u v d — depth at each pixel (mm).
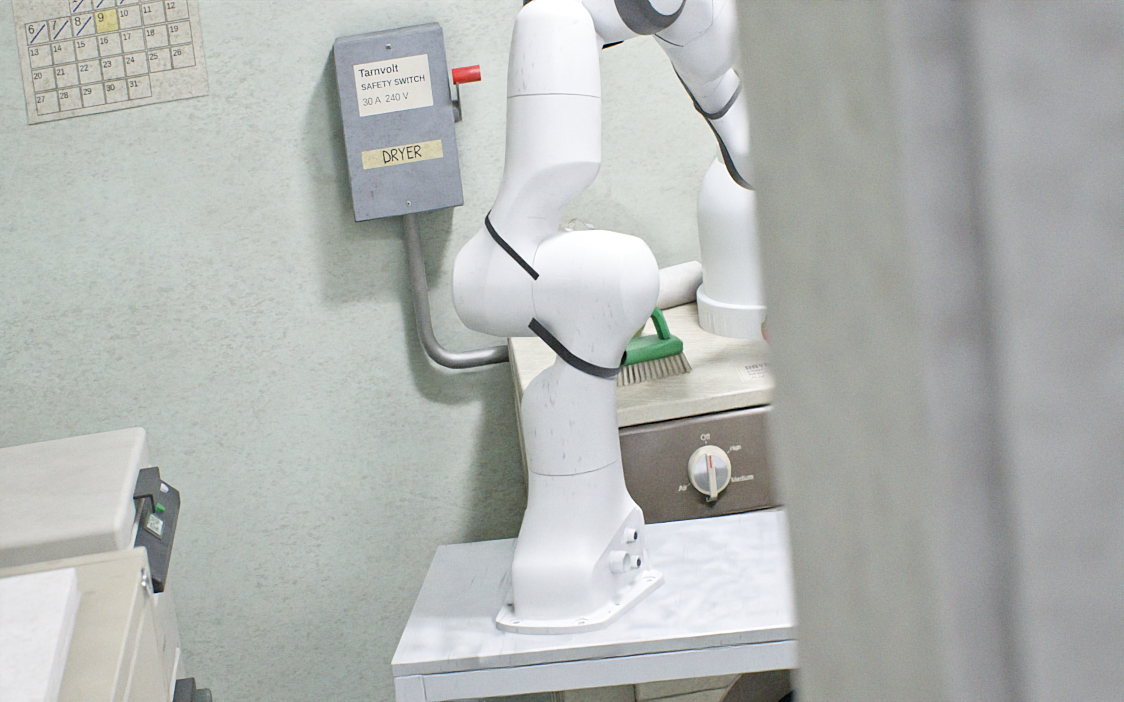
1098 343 312
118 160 4076
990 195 310
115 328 4129
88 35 4031
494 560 3339
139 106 4061
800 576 469
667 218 4159
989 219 311
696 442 3490
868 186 345
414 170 4023
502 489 4229
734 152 3475
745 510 3517
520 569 3103
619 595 3131
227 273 4125
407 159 4018
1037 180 308
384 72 3989
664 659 3022
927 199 319
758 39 434
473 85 4094
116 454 3599
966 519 327
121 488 3447
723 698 3532
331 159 4101
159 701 1968
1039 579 318
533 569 3093
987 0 303
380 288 4148
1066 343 312
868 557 386
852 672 418
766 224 455
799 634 481
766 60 427
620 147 4131
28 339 4122
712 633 3008
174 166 4084
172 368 4149
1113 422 315
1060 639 320
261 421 4177
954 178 318
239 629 4244
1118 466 316
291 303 4142
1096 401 314
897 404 344
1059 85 306
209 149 4083
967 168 318
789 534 478
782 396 463
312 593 4241
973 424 325
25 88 4040
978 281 321
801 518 458
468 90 4095
